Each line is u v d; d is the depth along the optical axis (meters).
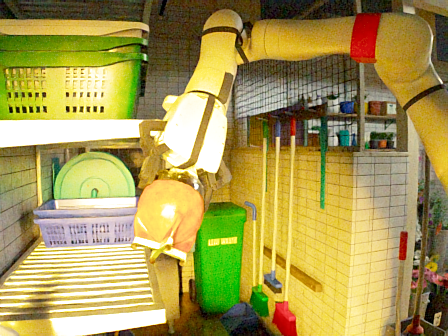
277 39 0.544
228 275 2.595
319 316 1.662
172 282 2.266
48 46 0.577
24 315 0.584
